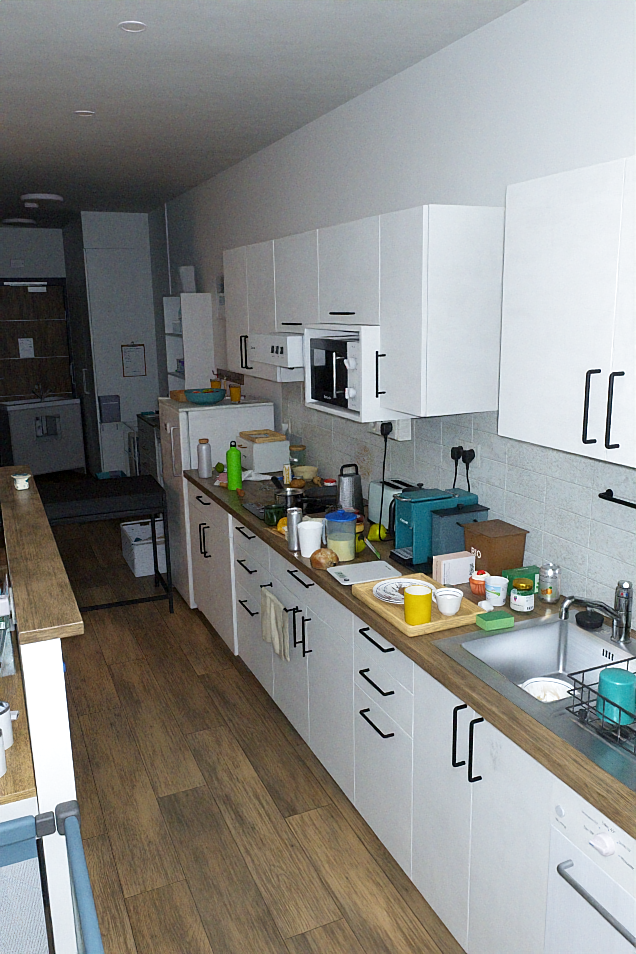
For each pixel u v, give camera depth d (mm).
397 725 2276
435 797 2109
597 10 2032
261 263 3635
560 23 2158
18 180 5283
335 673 2677
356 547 2816
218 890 2417
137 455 7134
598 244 1680
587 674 2146
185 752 3166
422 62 2805
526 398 1959
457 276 2398
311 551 2794
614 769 1507
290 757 3118
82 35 2490
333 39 2570
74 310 8254
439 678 1941
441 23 2440
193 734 3298
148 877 2477
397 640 2131
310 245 3093
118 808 2820
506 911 1845
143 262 7347
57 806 1644
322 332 3091
